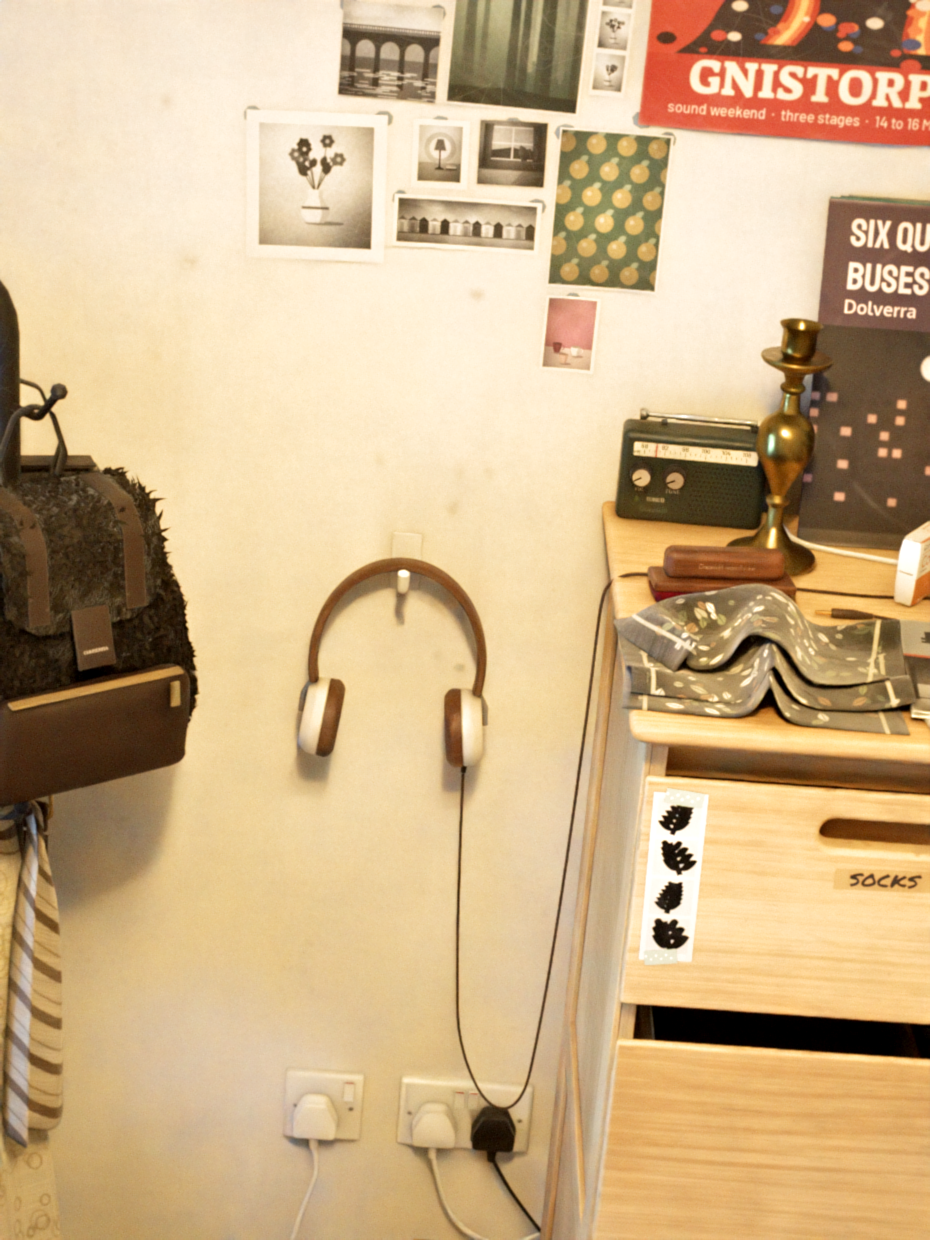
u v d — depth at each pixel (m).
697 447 2.020
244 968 2.340
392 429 2.100
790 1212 1.820
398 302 2.051
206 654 2.196
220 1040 2.377
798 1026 2.027
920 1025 2.009
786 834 1.698
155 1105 2.412
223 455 2.113
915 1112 1.778
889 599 1.919
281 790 2.255
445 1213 2.462
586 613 2.171
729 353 2.064
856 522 2.025
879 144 1.984
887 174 1.995
